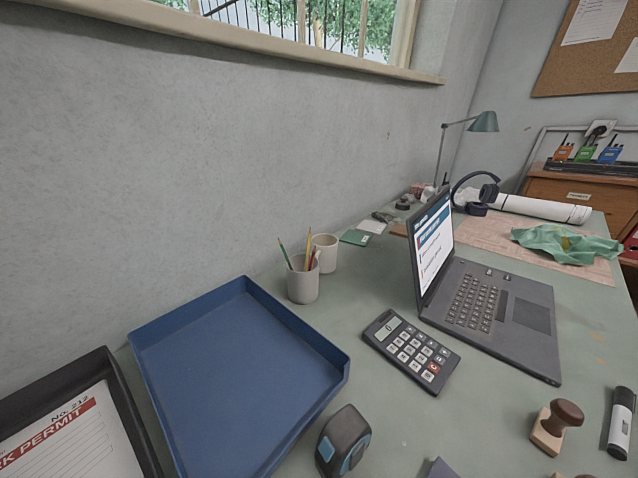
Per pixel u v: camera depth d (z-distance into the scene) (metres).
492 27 1.563
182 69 0.435
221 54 0.473
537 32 1.490
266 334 0.503
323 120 0.738
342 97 0.766
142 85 0.402
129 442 0.340
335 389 0.384
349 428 0.297
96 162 0.392
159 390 0.404
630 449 0.346
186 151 0.484
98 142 0.386
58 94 0.344
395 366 0.443
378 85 0.885
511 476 0.318
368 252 0.797
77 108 0.360
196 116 0.476
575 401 0.398
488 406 0.386
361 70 0.753
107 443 0.340
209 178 0.537
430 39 1.208
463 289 0.607
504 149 1.763
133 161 0.426
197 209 0.540
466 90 1.626
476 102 1.777
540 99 1.568
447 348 0.463
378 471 0.317
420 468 0.321
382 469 0.319
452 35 1.190
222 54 0.474
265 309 0.566
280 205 0.725
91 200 0.403
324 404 0.370
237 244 0.655
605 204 1.275
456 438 0.349
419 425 0.362
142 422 0.355
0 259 0.356
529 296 0.588
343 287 0.641
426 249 0.549
